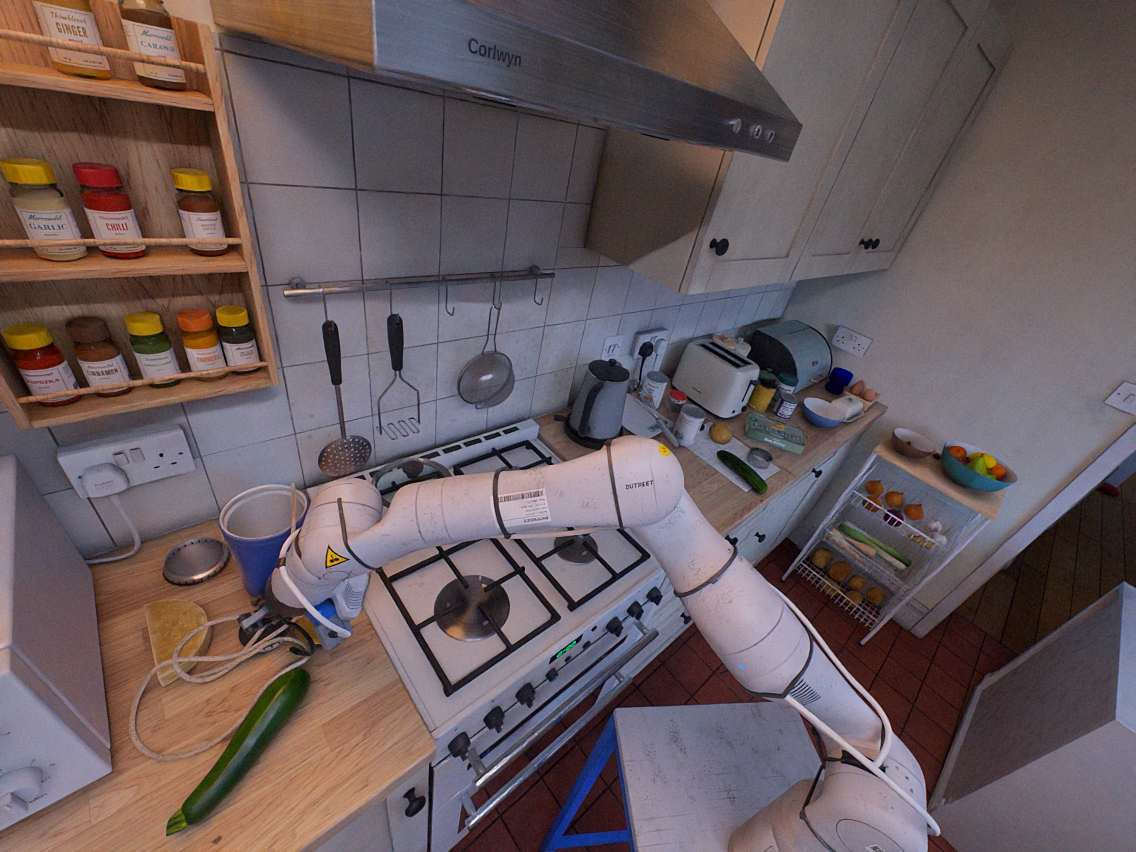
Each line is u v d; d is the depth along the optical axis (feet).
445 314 3.248
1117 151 4.513
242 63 1.923
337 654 2.428
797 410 5.899
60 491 2.316
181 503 2.751
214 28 1.832
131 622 2.348
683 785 2.303
